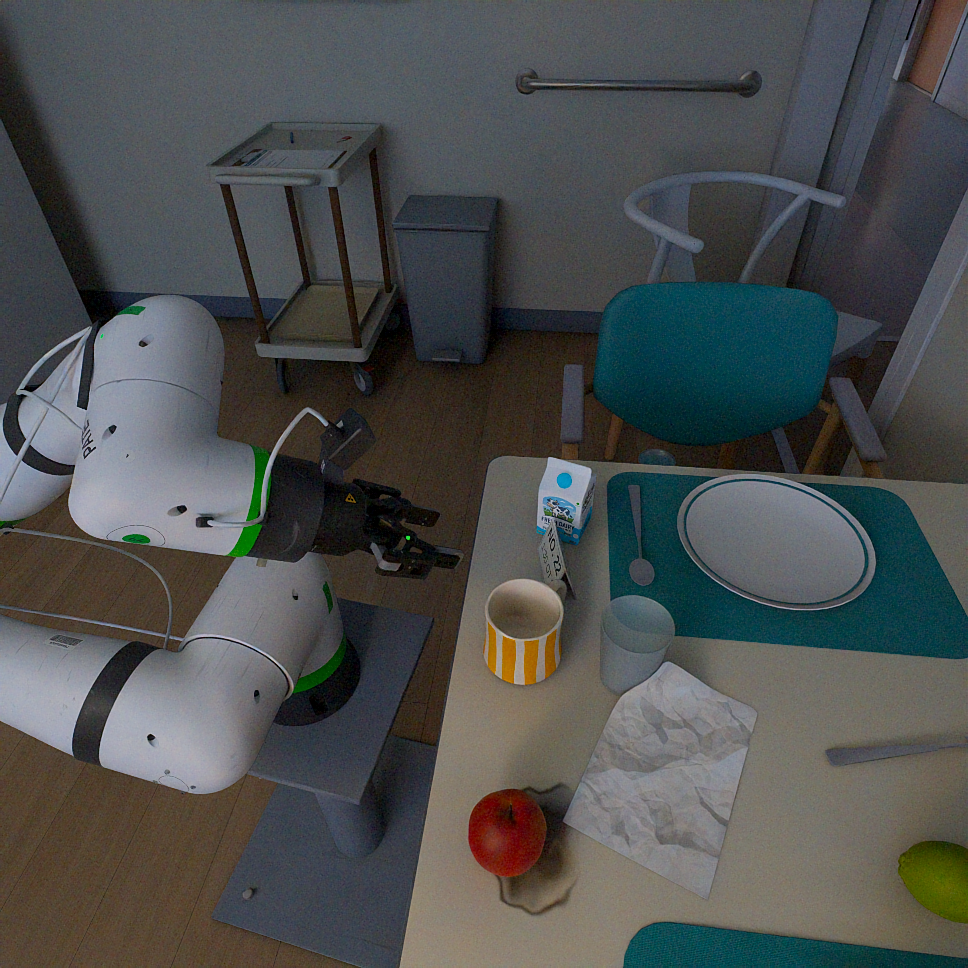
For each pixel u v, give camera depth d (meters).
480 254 2.367
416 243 2.365
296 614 0.763
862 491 0.971
